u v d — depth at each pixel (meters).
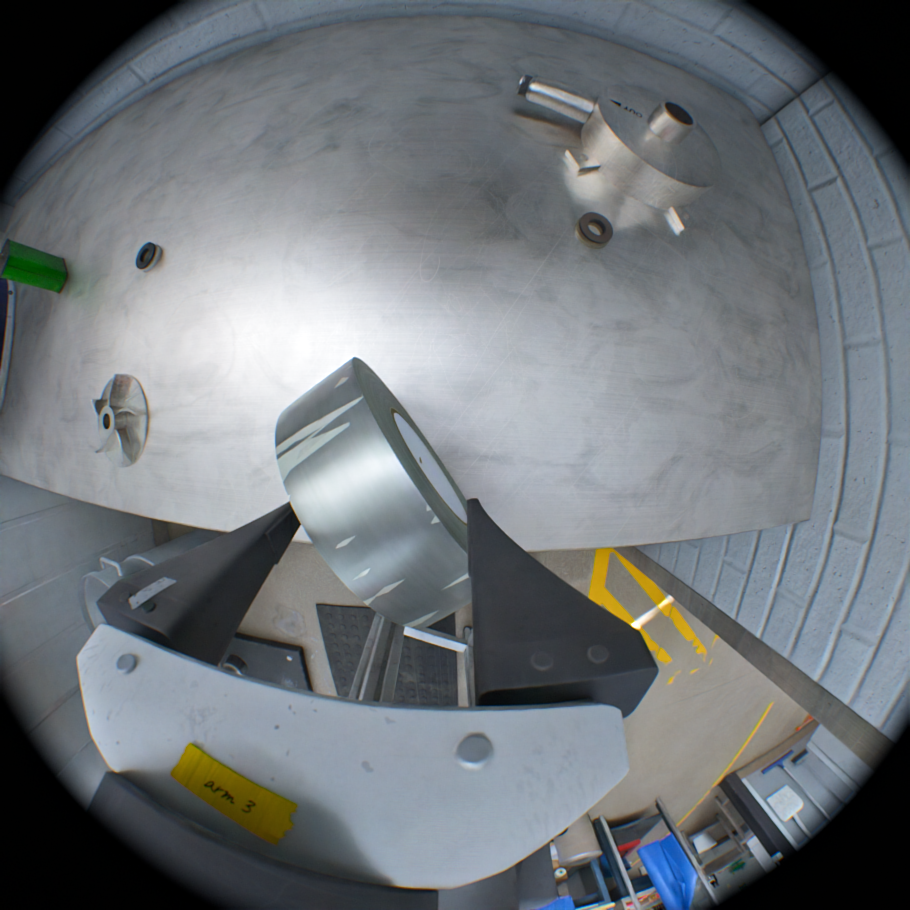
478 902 0.136
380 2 0.186
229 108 0.221
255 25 0.166
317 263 0.253
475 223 0.257
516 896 0.155
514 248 0.260
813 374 0.287
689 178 0.209
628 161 0.218
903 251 0.118
